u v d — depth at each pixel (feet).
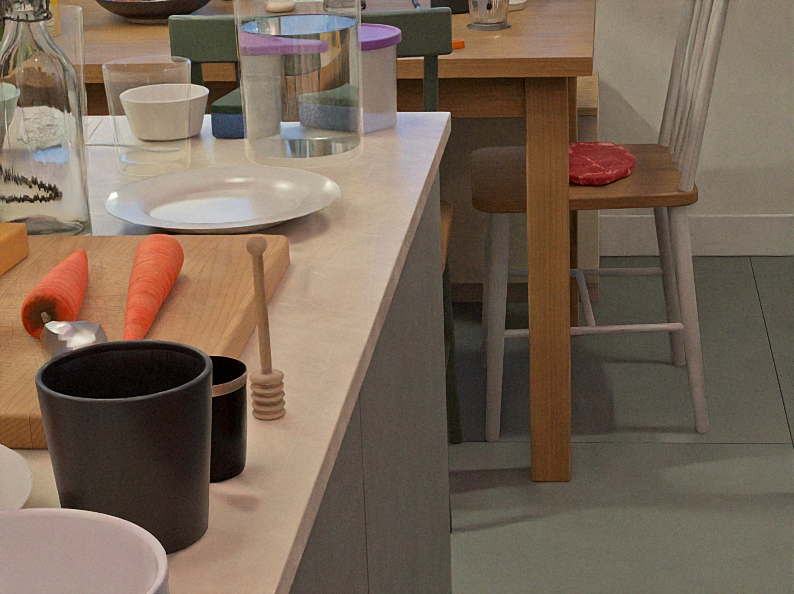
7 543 2.663
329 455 3.495
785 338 12.804
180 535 3.068
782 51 14.103
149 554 2.554
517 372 12.366
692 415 11.549
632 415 11.584
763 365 12.327
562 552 9.820
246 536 3.124
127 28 11.042
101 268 4.346
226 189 5.162
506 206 10.814
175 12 11.087
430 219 5.835
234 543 3.100
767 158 14.374
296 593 3.366
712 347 12.687
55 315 3.836
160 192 5.081
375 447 4.485
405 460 5.131
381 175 5.352
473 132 13.311
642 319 13.282
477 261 13.611
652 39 14.177
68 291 3.877
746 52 14.134
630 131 14.418
